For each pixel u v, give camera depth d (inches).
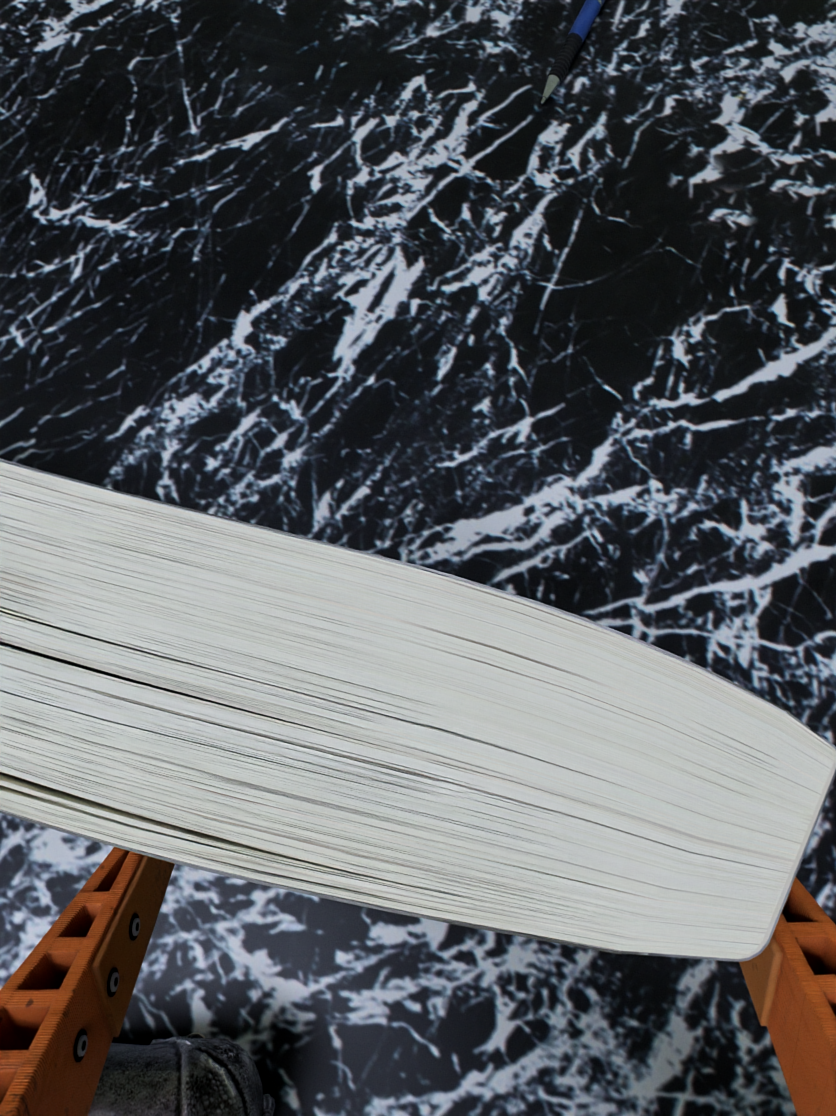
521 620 4.08
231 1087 10.38
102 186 18.25
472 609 4.09
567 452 16.21
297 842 3.82
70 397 16.63
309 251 17.68
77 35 19.64
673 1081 12.88
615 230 17.82
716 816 3.88
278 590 4.09
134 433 16.37
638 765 3.93
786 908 4.80
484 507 15.86
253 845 3.81
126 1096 10.23
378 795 3.87
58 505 4.17
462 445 16.26
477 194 18.13
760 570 15.45
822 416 16.43
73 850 13.97
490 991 13.29
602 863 3.82
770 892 3.80
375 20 19.73
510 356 16.87
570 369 16.78
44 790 3.97
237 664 4.00
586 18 19.20
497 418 16.44
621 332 17.04
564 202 18.06
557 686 4.01
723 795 3.90
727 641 15.04
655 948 3.74
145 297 17.35
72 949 4.53
